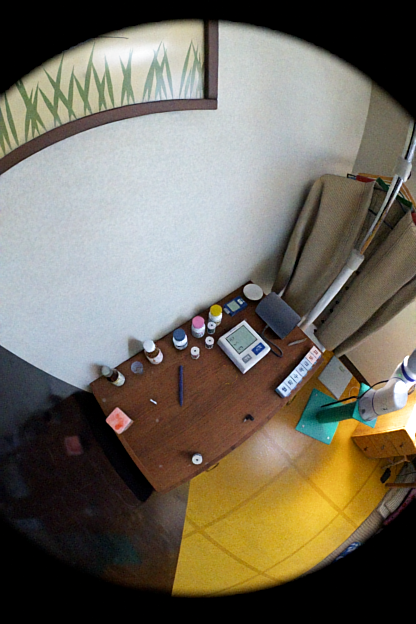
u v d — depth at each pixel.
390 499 0.565
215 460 0.519
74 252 0.304
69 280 0.334
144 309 0.553
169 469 0.488
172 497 0.566
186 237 0.457
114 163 0.237
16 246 0.217
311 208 0.545
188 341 0.721
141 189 0.301
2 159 0.110
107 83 0.122
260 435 1.307
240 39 0.102
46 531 0.081
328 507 0.839
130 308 0.512
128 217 0.327
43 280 0.293
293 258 0.724
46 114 0.111
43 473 0.185
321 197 0.485
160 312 0.614
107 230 0.319
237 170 0.386
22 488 0.117
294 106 0.287
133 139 0.222
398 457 0.898
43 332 0.363
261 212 0.561
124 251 0.377
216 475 1.150
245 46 0.119
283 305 0.678
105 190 0.263
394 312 0.439
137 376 0.652
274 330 0.694
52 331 0.381
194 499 1.038
